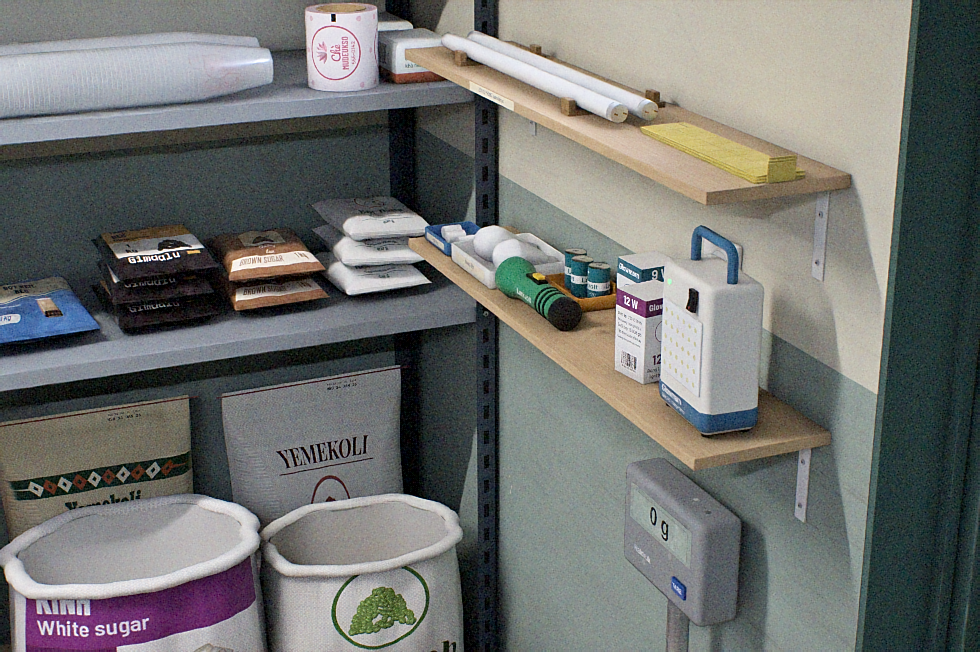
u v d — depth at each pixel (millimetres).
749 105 1967
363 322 2738
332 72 2609
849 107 1774
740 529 2063
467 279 2450
